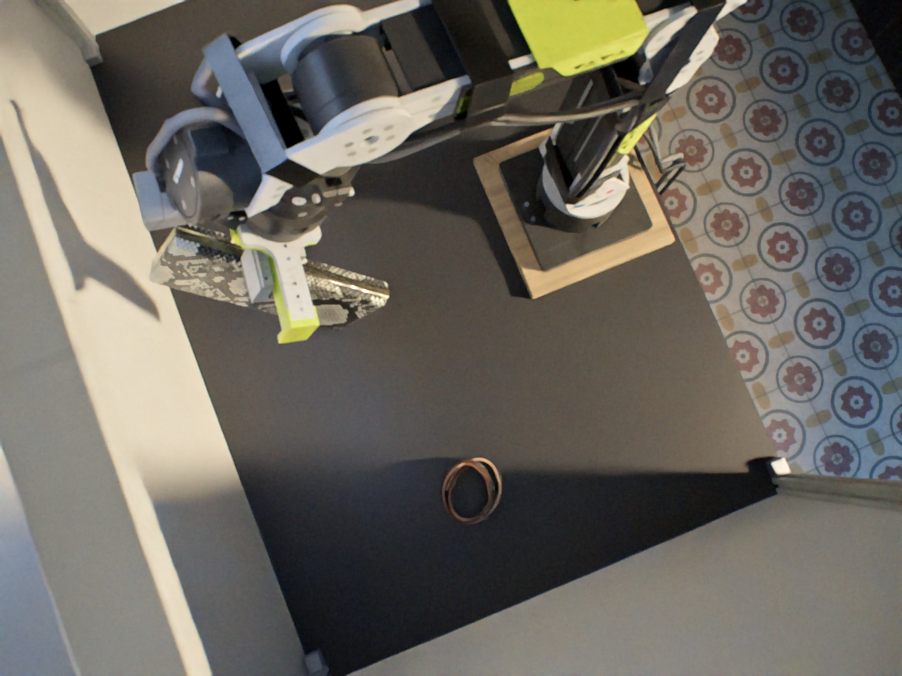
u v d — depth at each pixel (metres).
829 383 1.800
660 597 0.701
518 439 0.919
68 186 0.731
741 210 1.853
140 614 0.249
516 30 0.449
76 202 0.736
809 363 1.806
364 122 0.417
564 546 0.903
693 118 1.882
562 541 0.904
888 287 1.828
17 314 0.261
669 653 0.560
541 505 0.909
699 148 1.872
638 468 0.914
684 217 1.851
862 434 1.785
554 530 0.905
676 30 0.477
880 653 0.431
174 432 0.754
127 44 0.983
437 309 0.938
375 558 0.902
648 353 0.931
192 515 0.712
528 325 0.936
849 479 0.756
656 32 0.470
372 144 0.449
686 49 0.501
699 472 0.913
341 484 0.913
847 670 0.427
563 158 0.772
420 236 0.950
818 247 1.841
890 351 1.809
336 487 0.913
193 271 0.644
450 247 0.948
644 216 0.921
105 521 0.253
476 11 0.445
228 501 0.837
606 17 0.455
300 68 0.428
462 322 0.936
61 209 0.690
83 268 0.687
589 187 0.716
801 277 1.832
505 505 0.909
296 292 0.557
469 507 0.909
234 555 0.785
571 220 0.874
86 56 0.962
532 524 0.906
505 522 0.907
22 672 0.384
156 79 0.977
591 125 0.677
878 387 1.799
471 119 0.457
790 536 0.722
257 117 0.420
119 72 0.978
